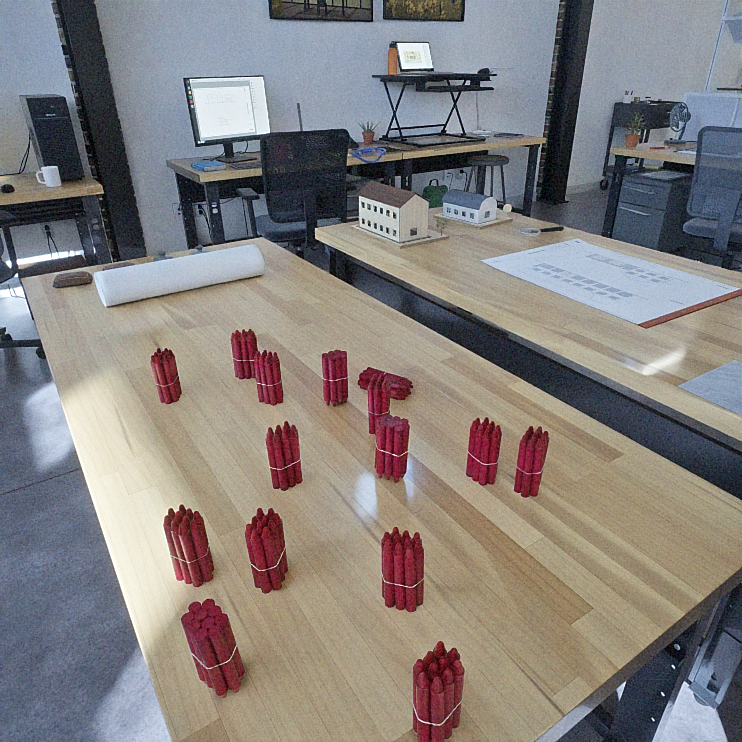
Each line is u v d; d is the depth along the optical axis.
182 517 0.691
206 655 0.545
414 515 0.821
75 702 1.347
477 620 0.666
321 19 4.085
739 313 1.457
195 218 4.184
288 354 1.278
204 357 1.269
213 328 1.407
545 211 5.646
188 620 0.553
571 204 5.906
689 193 3.175
